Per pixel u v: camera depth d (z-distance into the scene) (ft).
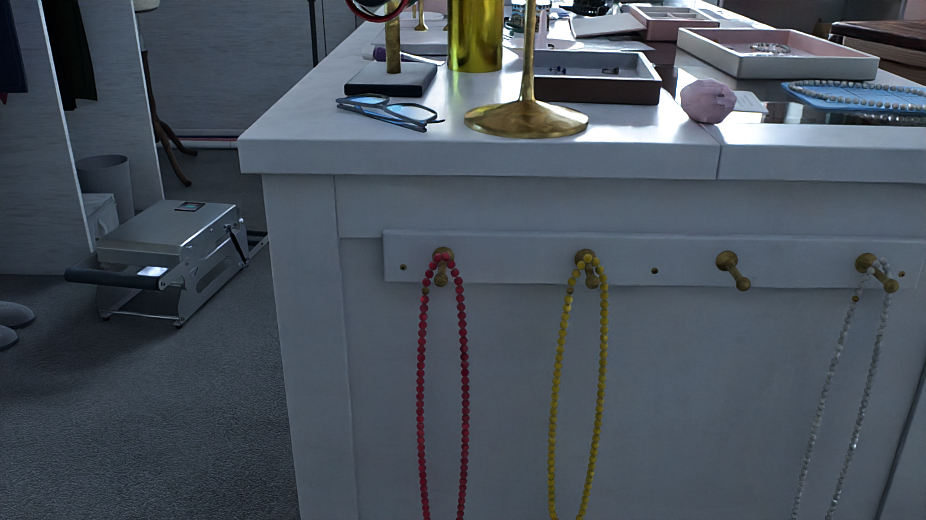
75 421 5.839
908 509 2.878
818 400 2.697
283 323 2.564
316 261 2.462
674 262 2.415
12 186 7.792
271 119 2.445
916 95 2.866
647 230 2.398
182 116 13.042
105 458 5.444
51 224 7.970
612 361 2.639
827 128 2.414
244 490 5.164
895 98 2.808
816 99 2.765
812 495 2.886
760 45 3.840
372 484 2.892
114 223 9.088
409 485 2.891
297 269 2.476
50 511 4.942
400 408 2.738
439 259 2.316
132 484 5.198
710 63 3.446
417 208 2.379
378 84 2.746
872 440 2.771
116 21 9.025
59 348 6.827
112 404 6.053
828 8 12.013
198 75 12.735
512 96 2.785
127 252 7.085
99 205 8.584
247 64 12.646
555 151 2.241
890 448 2.786
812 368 2.639
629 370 2.653
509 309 2.557
